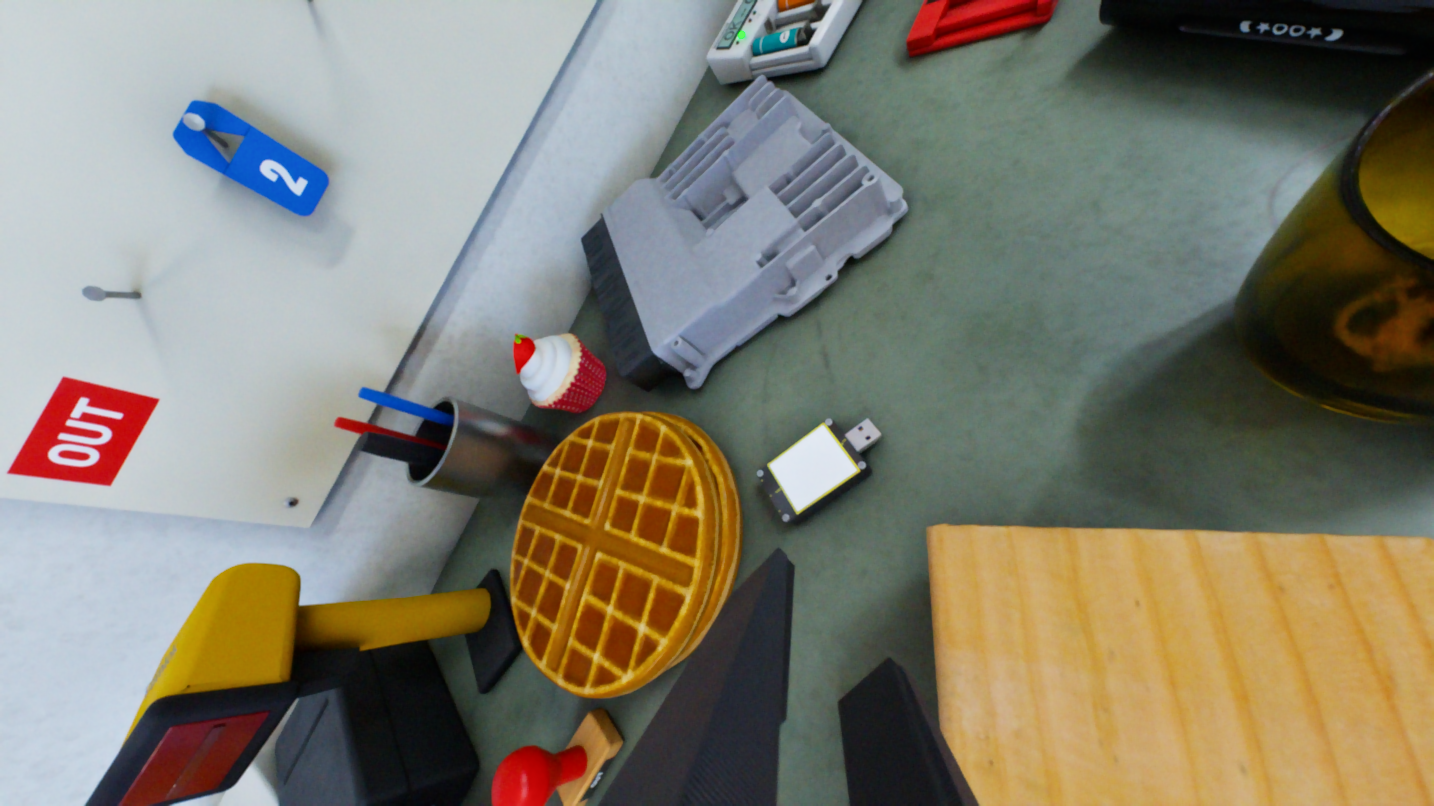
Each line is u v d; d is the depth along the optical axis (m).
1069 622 0.102
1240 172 0.181
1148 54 0.216
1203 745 0.085
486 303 0.384
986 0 0.276
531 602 0.286
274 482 0.310
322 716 0.315
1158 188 0.196
